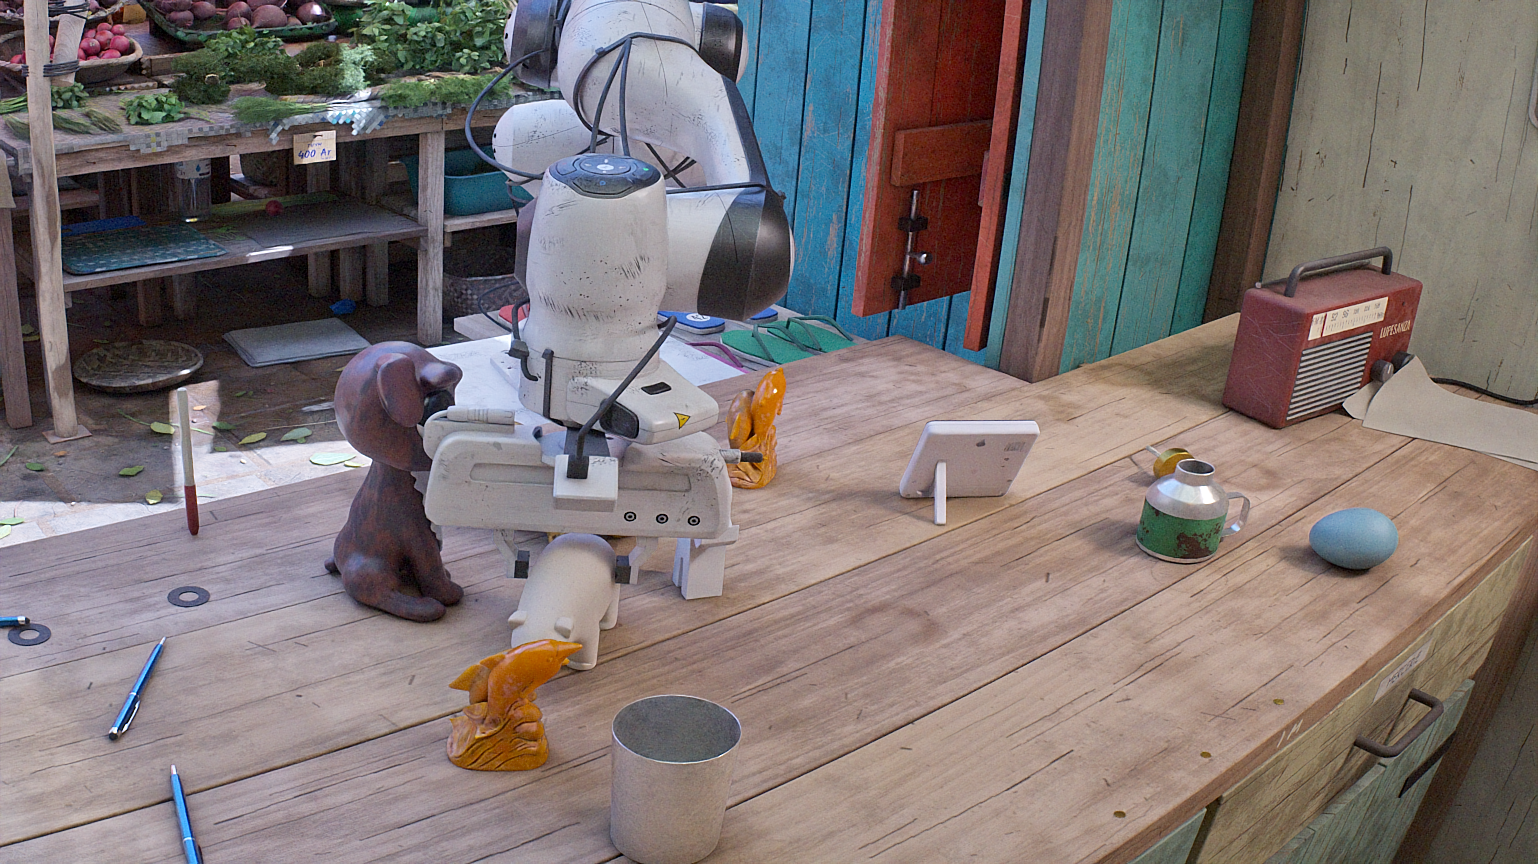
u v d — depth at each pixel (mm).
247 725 912
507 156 1658
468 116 1222
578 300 925
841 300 2650
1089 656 1017
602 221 913
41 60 2981
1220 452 1381
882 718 945
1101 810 834
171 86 3667
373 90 3717
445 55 4092
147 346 3806
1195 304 1843
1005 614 1081
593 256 917
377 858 789
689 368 1877
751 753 906
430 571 1068
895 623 1069
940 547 1190
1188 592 1107
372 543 1065
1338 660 994
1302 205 1767
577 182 922
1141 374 1590
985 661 1015
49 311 3169
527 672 857
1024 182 1531
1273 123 1738
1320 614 1063
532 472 986
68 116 3449
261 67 3640
